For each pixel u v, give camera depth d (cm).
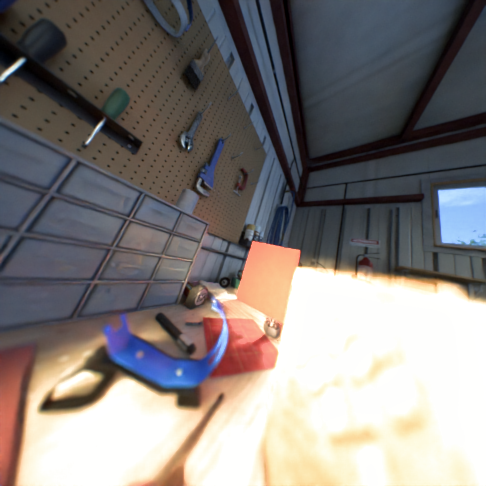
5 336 16.3
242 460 12.1
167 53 39.4
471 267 94.5
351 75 117.3
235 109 65.8
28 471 8.8
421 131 137.5
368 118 142.1
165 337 23.7
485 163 108.6
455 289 95.0
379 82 116.1
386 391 5.1
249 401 17.3
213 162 54.8
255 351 26.8
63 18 25.1
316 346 9.6
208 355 19.2
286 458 9.3
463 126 122.5
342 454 5.9
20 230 16.8
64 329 19.5
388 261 120.4
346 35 99.2
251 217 95.3
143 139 37.2
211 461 11.5
